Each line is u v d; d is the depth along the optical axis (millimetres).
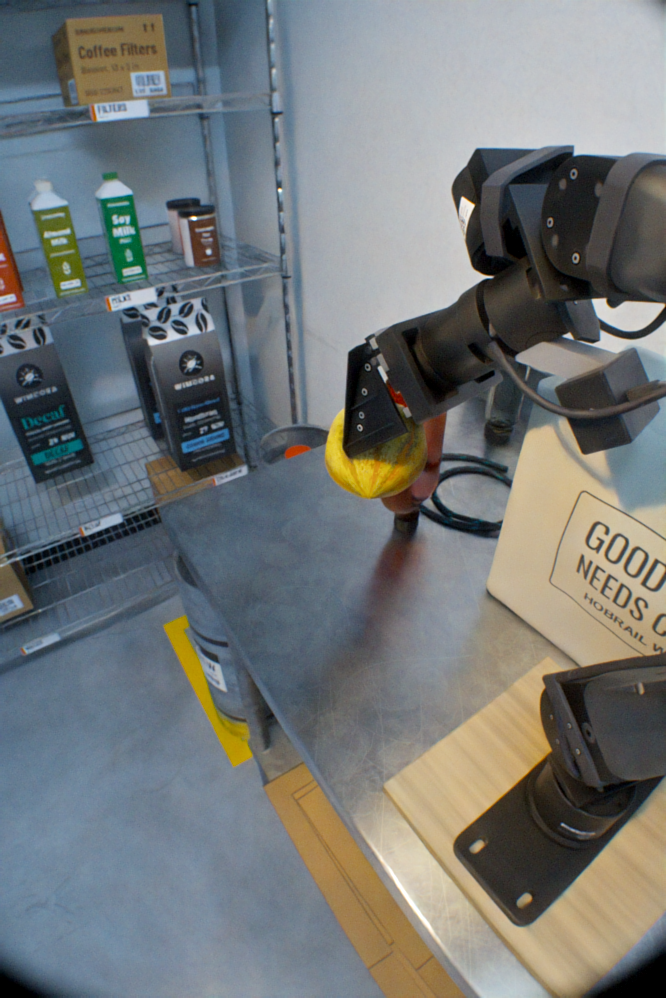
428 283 977
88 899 1014
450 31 722
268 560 623
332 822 935
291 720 461
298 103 1108
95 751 1301
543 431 430
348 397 406
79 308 1483
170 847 1113
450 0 697
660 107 530
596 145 616
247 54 1202
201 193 1505
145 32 955
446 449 804
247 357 1878
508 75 677
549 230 268
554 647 511
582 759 295
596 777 285
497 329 323
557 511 443
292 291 1436
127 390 1693
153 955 929
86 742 1321
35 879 1040
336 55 949
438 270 943
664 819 356
